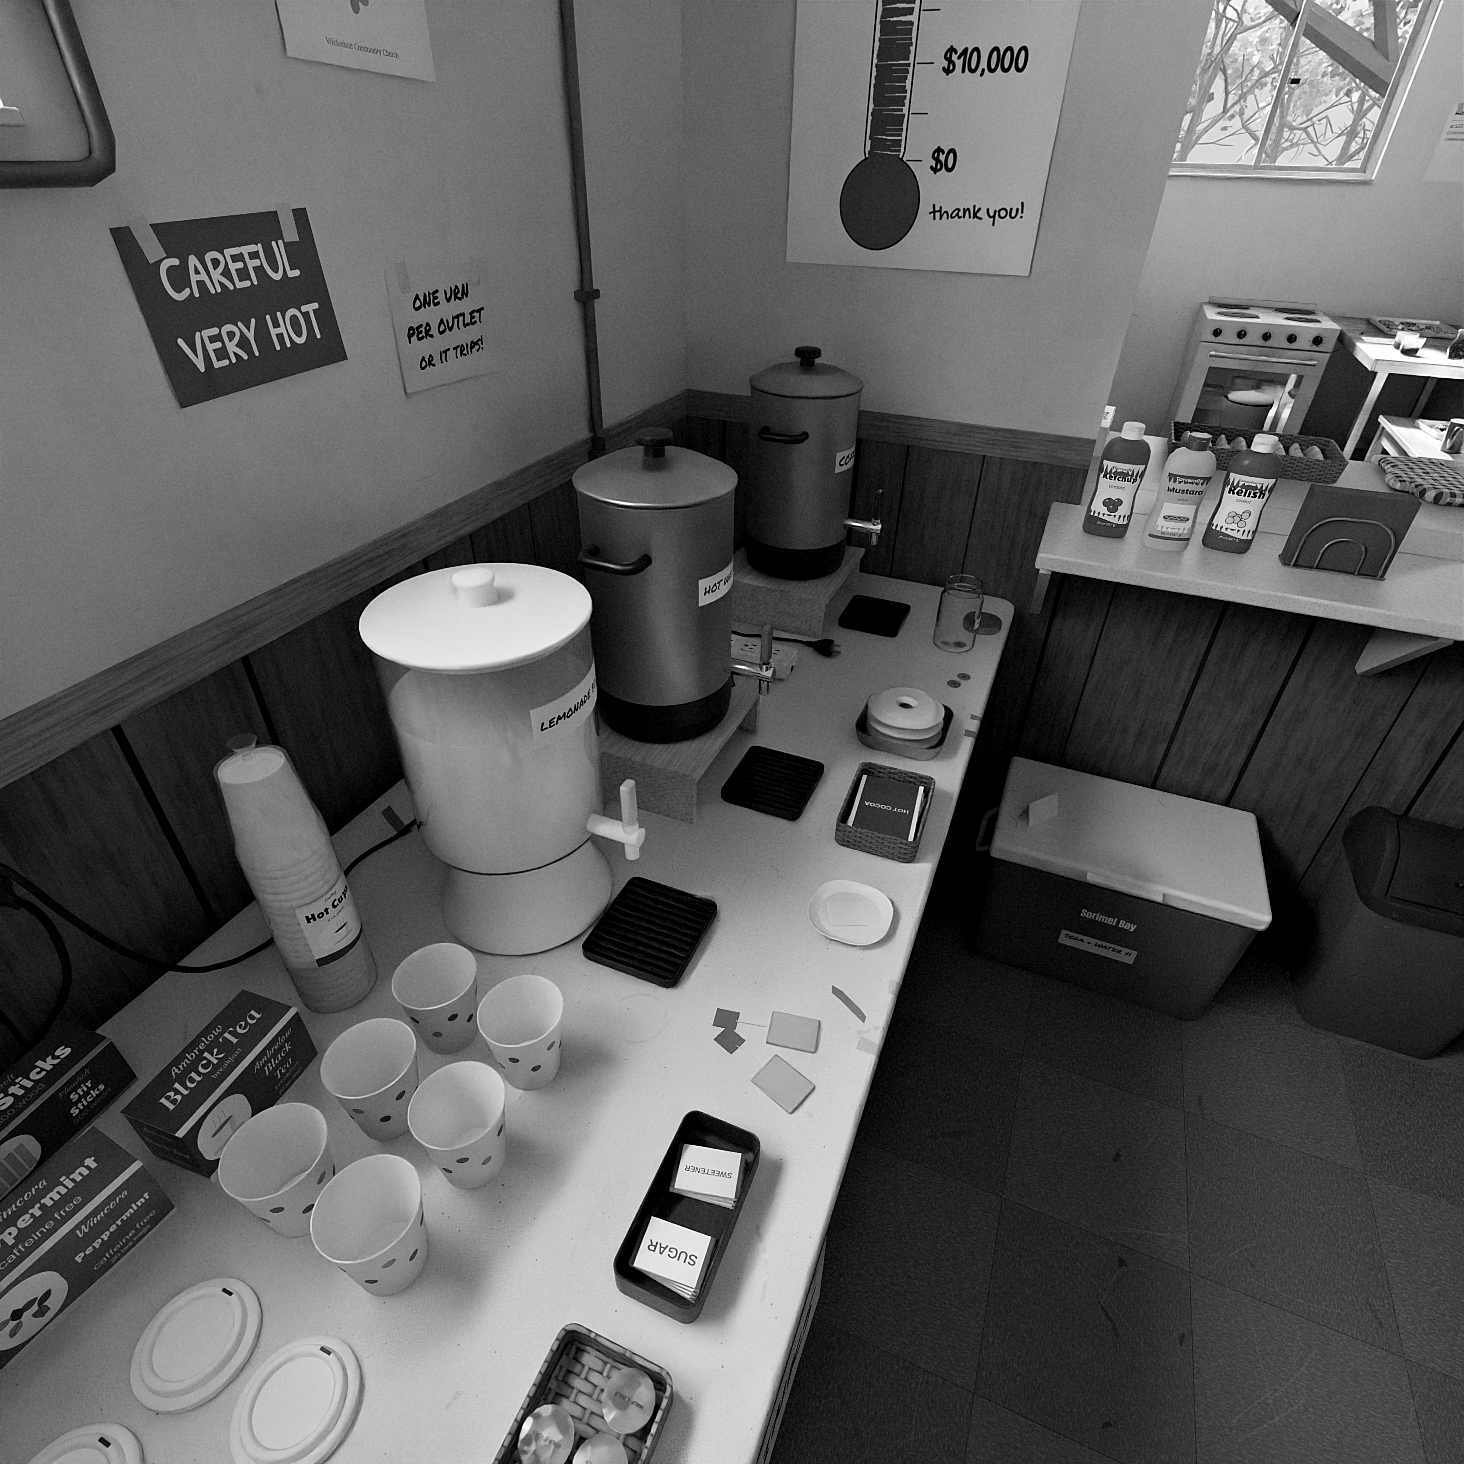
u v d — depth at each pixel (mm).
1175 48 1217
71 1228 624
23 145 641
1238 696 1680
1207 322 3858
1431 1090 1637
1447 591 1310
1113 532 1455
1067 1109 1587
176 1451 579
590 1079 817
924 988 1811
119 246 717
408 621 757
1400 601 1276
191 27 729
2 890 678
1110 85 1266
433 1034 807
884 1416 1194
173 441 801
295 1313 648
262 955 932
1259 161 3994
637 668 1055
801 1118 789
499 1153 726
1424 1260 1381
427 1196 723
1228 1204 1449
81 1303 651
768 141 1480
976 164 1379
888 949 959
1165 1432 1186
